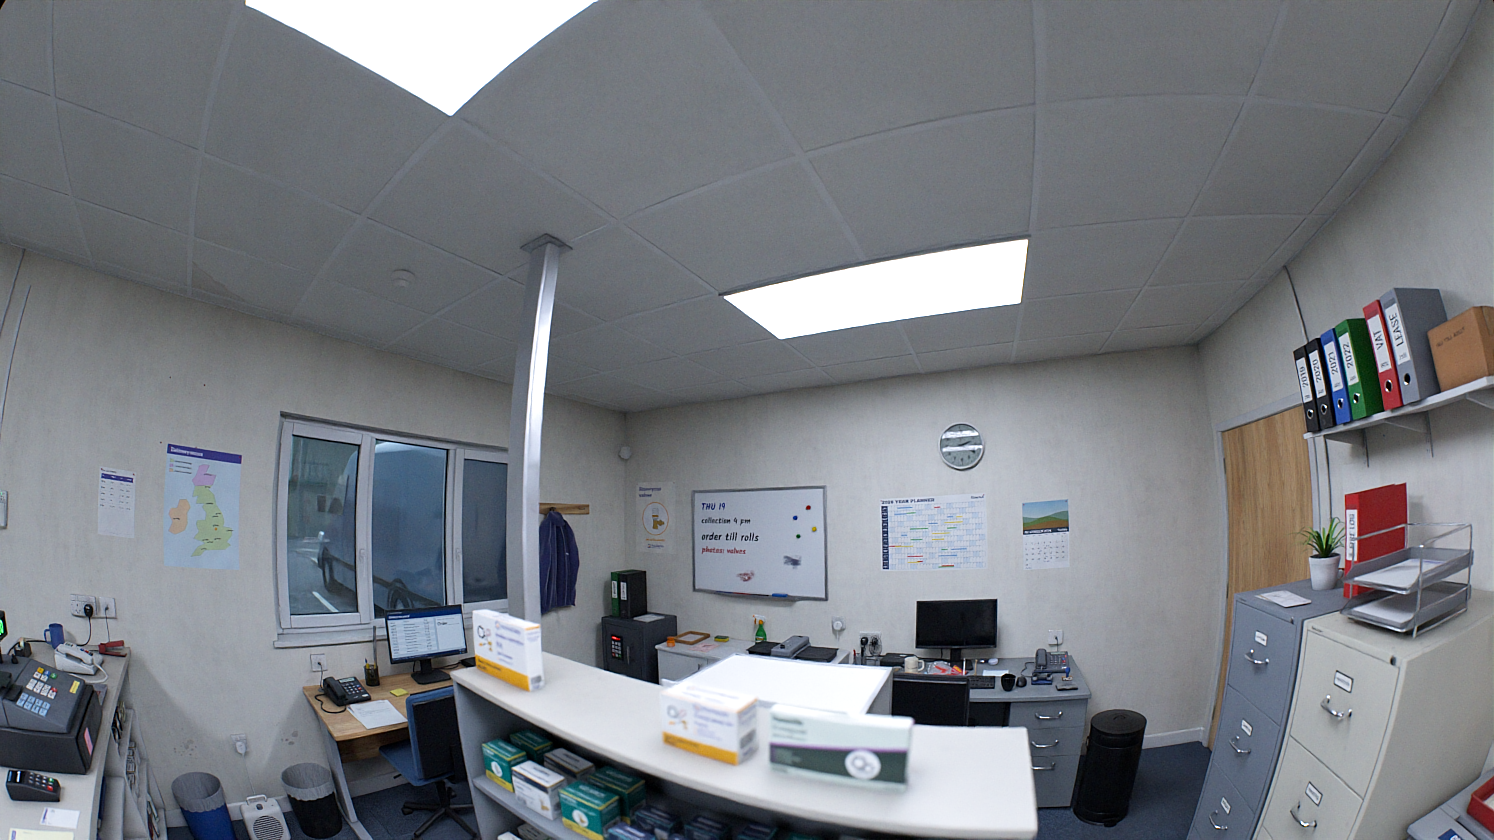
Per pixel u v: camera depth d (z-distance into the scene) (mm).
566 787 780
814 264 1642
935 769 564
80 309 595
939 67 751
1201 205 976
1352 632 434
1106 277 1555
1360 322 610
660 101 875
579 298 1857
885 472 3071
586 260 1556
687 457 3810
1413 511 460
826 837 742
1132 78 638
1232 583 1744
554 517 3207
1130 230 1209
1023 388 2720
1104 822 1392
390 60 590
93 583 602
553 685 927
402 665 2076
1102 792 1457
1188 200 975
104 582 661
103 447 749
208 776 816
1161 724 1899
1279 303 1226
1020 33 621
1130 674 2093
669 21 666
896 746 533
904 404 3076
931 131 948
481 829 825
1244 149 687
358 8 445
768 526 3388
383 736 1709
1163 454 2227
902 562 2923
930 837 653
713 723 659
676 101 878
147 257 792
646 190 1196
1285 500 1286
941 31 660
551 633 3137
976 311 2007
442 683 2033
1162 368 2282
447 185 1046
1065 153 936
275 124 621
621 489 4040
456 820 1556
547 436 3360
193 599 1092
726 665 1319
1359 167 477
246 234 958
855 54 745
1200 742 1688
